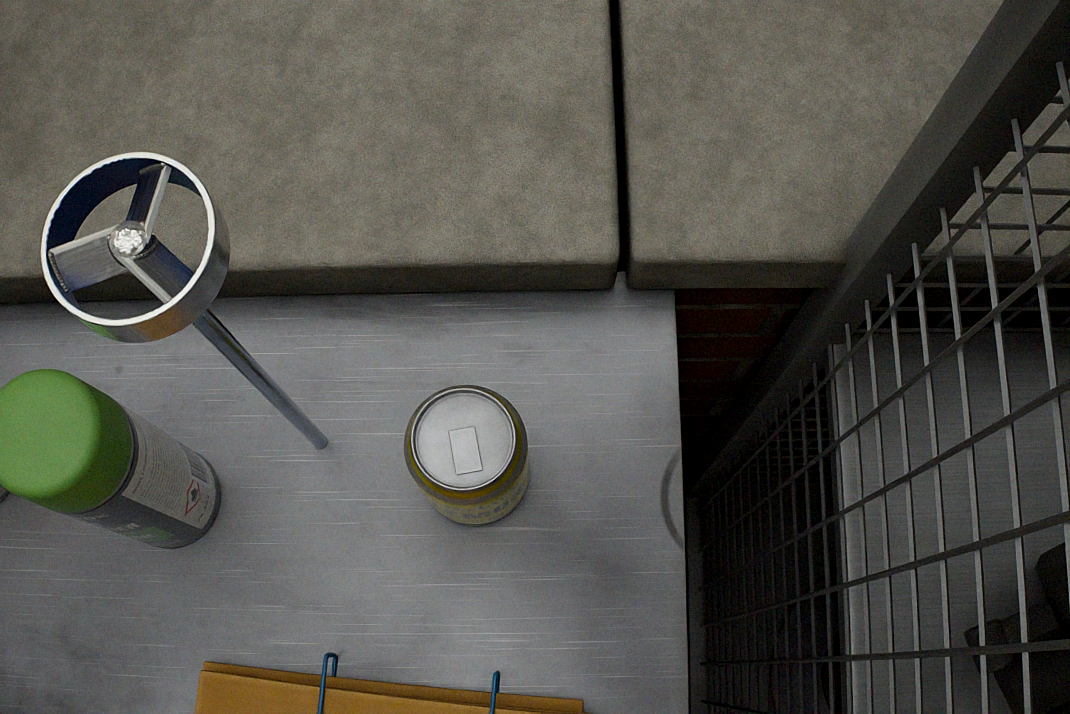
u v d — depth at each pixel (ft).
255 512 2.331
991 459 2.573
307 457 2.357
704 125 2.312
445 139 2.314
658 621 2.261
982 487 2.557
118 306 2.449
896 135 2.301
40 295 2.387
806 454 2.916
